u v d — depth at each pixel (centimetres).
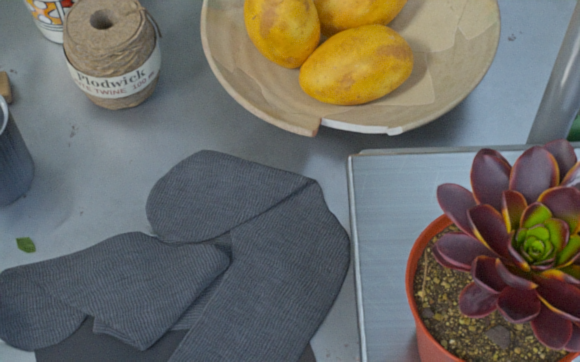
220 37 80.9
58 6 83.1
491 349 50.9
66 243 76.8
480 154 50.5
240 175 78.4
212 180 78.9
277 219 76.7
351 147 81.2
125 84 79.9
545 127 69.3
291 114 77.8
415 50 84.3
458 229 55.0
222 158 79.3
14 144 75.1
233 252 74.9
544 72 85.1
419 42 84.5
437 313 52.1
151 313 71.1
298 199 78.2
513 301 47.4
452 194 49.7
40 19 85.2
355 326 72.3
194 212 77.5
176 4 90.5
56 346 71.7
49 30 86.3
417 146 81.1
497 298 48.4
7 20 89.9
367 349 60.3
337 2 81.0
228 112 83.5
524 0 89.7
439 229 55.0
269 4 75.5
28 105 84.4
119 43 77.2
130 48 77.7
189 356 70.2
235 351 70.7
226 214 76.9
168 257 74.2
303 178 78.0
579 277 45.5
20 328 72.3
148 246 74.8
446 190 49.7
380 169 67.5
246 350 70.7
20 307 73.2
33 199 79.2
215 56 78.5
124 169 80.6
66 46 79.1
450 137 81.5
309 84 79.3
